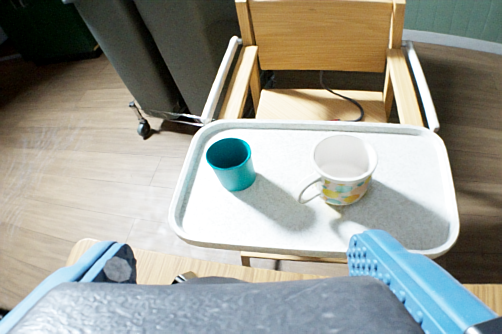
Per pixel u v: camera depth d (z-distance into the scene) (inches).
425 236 16.95
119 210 55.49
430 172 19.25
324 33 28.06
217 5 37.78
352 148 18.36
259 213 19.35
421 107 59.97
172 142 62.95
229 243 17.92
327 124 22.02
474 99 59.59
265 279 16.85
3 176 65.45
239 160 20.95
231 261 47.64
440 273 2.46
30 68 94.55
